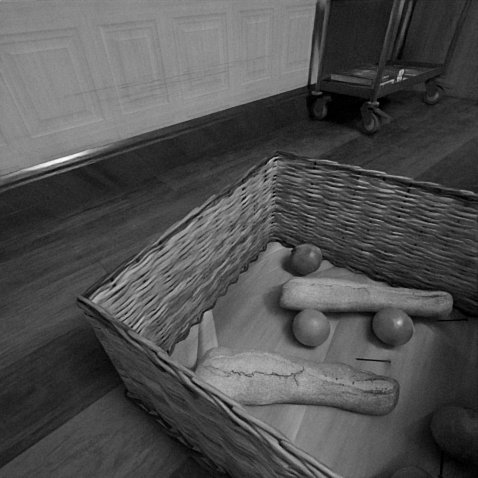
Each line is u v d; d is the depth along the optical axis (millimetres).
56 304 701
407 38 1842
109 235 896
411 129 1431
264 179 653
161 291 490
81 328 646
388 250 635
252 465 321
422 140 1326
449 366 535
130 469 450
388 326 537
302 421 478
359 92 1325
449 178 1063
